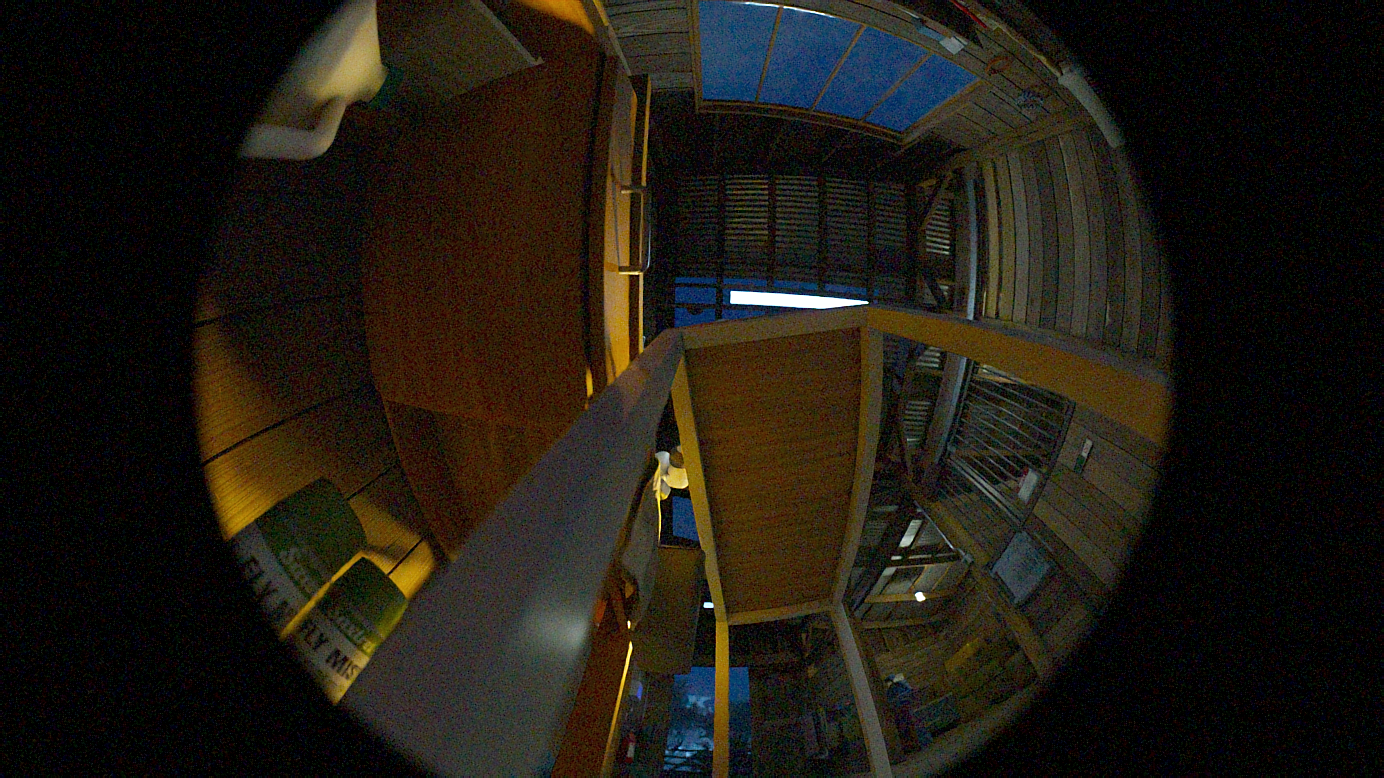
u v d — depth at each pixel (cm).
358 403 34.9
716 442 54.9
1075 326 77.8
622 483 12.8
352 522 9.5
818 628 428.9
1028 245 111.3
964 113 104.1
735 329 46.5
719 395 52.7
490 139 26.6
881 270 289.8
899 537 247.1
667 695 307.1
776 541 60.3
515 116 25.8
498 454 53.6
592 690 34.1
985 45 40.1
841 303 233.1
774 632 446.8
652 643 34.5
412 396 36.3
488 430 52.4
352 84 6.1
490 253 30.2
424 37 15.7
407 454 44.3
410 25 11.8
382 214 29.5
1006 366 16.6
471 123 26.0
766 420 53.2
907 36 65.7
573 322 31.4
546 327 31.8
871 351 45.6
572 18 17.0
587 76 24.3
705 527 56.3
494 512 8.2
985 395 286.9
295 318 20.4
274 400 16.0
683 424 50.9
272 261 13.8
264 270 12.6
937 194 205.7
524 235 29.5
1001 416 280.2
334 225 25.3
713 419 53.8
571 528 7.8
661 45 113.1
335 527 8.0
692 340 47.4
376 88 9.0
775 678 338.7
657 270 386.3
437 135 26.3
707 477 56.9
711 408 53.4
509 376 33.6
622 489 12.6
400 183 28.2
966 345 22.1
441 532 49.8
